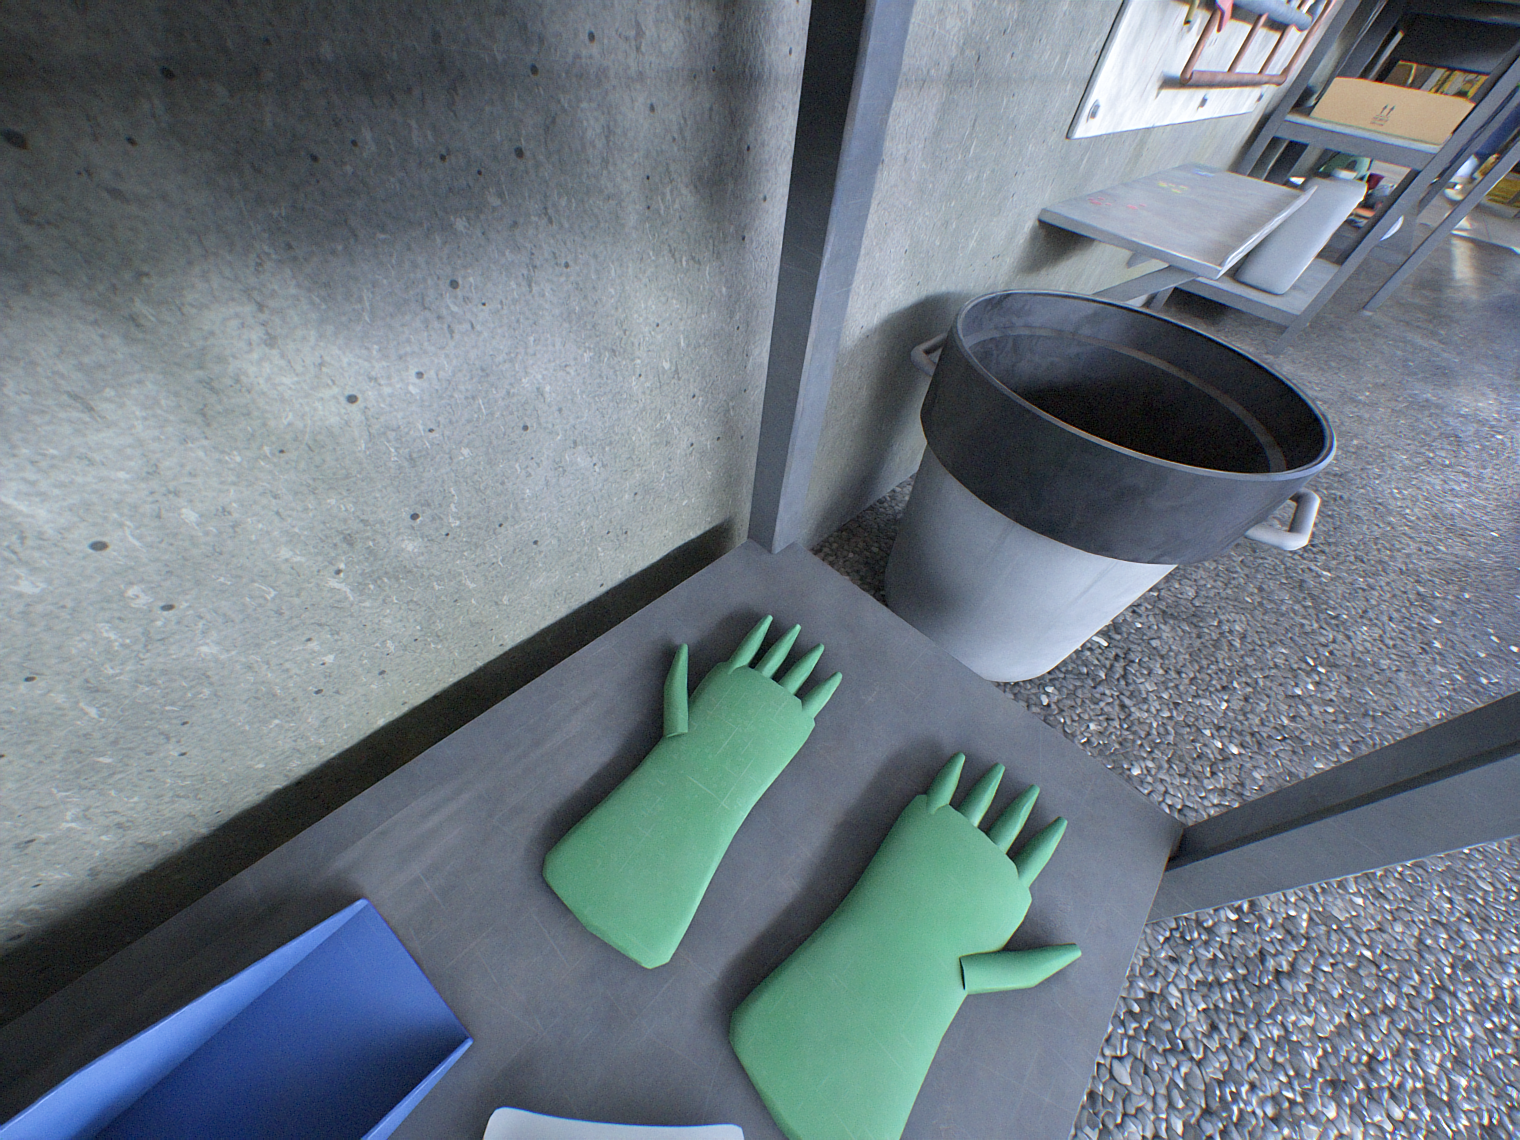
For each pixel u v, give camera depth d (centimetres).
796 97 38.9
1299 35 136.1
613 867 36.8
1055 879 41.1
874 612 56.3
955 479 63.1
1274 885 38.3
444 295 29.8
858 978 34.2
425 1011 31.9
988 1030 34.6
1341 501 127.2
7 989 34.6
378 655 40.5
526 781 41.2
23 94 17.5
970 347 69.2
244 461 27.5
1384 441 150.6
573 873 36.5
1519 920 67.4
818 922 37.4
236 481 27.7
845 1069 31.3
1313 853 35.1
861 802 43.2
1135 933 39.3
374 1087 29.6
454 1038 31.3
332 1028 30.9
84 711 28.8
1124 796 46.2
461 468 36.6
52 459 22.6
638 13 28.7
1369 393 171.7
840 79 30.6
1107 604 64.4
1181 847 44.3
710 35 32.0
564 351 37.1
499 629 48.5
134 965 31.8
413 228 27.0
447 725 51.0
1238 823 39.9
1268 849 37.1
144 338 22.5
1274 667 90.3
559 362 37.3
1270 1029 56.8
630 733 44.6
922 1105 31.9
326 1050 30.3
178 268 22.1
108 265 20.7
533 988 33.3
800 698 48.7
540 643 54.1
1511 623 105.2
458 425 34.7
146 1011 30.6
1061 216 80.6
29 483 22.5
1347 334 206.9
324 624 35.9
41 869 31.8
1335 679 90.2
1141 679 85.3
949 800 42.8
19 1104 27.8
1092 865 42.1
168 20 18.6
